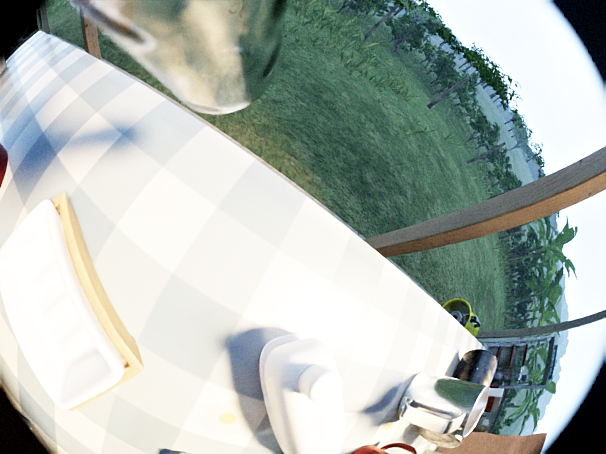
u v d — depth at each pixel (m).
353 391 0.150
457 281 1.891
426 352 0.214
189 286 0.121
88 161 0.098
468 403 0.093
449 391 0.128
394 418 0.160
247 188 0.161
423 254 1.583
